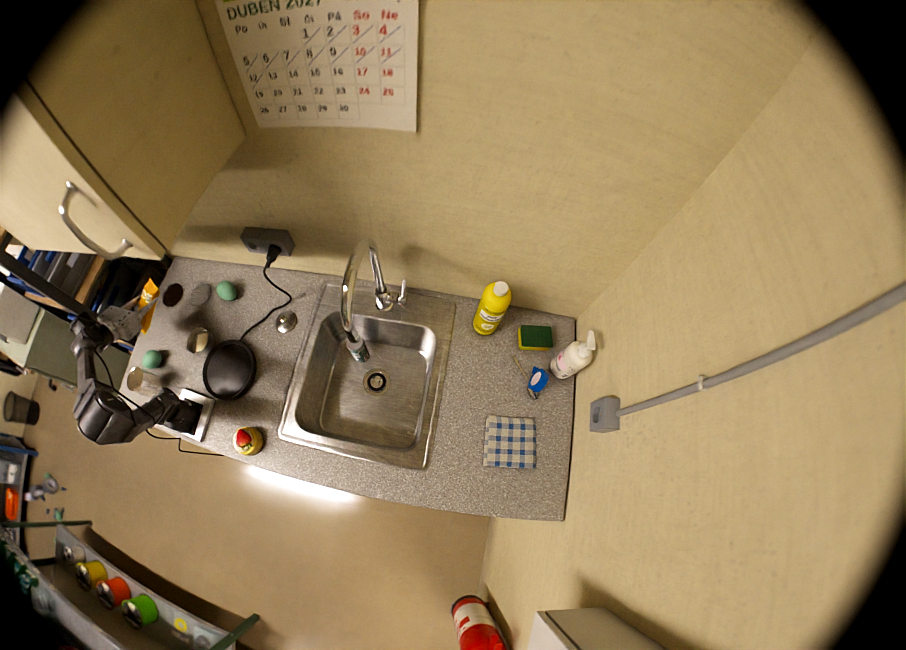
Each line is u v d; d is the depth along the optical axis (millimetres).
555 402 859
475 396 852
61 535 920
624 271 702
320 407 966
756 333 307
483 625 867
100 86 170
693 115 322
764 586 189
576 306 902
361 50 332
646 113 349
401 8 274
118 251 313
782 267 266
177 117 309
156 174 312
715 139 340
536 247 699
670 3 196
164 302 872
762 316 298
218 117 390
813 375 211
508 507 752
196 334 850
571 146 443
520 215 616
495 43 313
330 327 956
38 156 153
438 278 894
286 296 922
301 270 960
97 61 148
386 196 624
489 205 607
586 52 296
